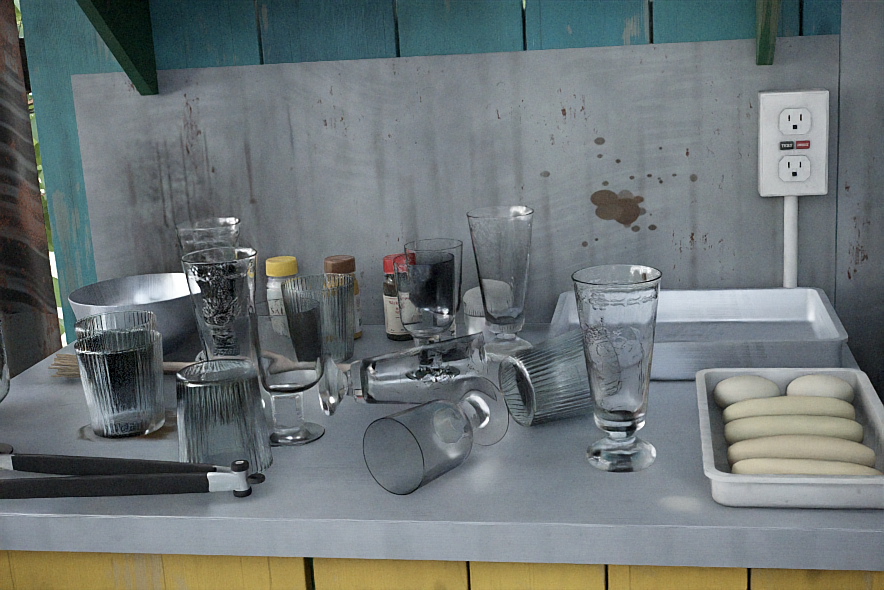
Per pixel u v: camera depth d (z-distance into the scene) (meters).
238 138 1.542
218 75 1.526
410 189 1.519
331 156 1.527
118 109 1.560
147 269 1.608
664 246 1.482
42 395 1.360
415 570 1.008
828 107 1.373
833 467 0.950
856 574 0.943
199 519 1.005
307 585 1.032
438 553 0.975
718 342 1.249
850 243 1.443
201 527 1.006
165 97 1.545
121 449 1.174
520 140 1.481
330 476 1.074
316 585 1.027
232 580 1.039
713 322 1.469
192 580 1.045
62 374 1.414
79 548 1.032
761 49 1.369
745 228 1.460
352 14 1.481
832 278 1.457
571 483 1.027
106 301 1.552
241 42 1.513
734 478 0.943
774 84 1.414
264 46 1.510
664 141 1.451
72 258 1.627
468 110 1.483
